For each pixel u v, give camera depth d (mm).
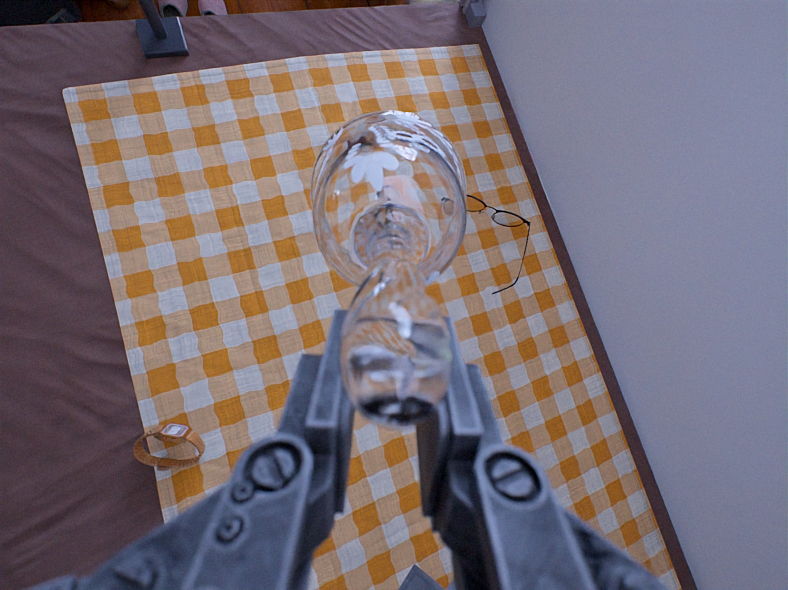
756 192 389
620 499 593
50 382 442
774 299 400
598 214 580
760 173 382
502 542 51
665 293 513
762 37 353
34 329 449
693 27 402
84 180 493
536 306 624
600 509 582
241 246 525
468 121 662
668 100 444
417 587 495
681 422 543
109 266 480
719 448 501
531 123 660
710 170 423
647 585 50
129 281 482
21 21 1126
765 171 378
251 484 55
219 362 490
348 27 640
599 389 623
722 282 443
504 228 638
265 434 487
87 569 418
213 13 1402
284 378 505
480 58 697
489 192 644
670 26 421
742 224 408
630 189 520
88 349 458
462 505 62
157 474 450
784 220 375
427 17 686
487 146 662
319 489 61
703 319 475
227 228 525
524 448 570
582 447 594
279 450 62
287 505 53
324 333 530
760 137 375
